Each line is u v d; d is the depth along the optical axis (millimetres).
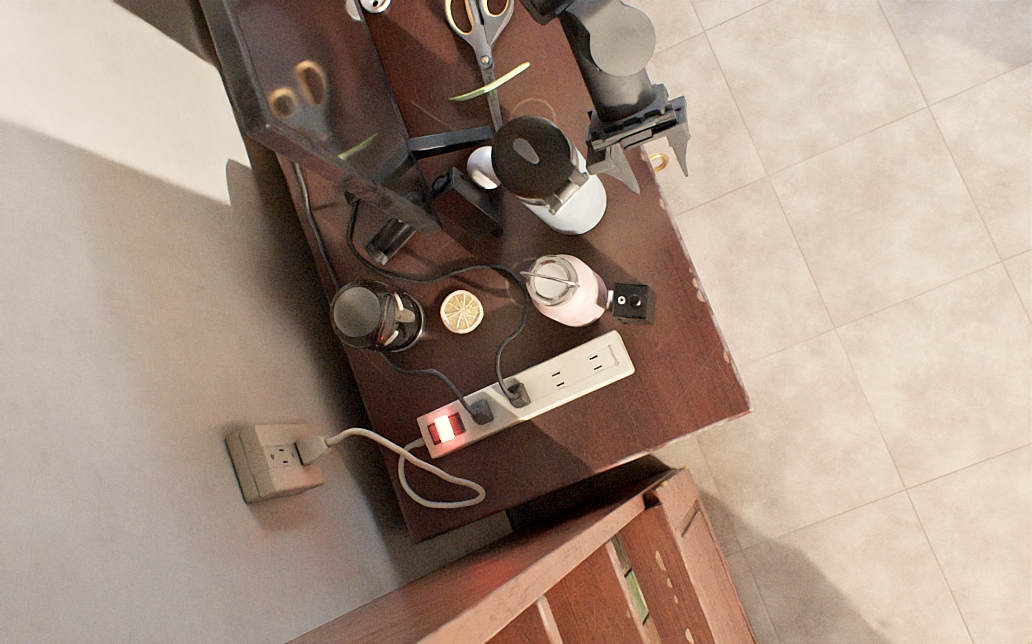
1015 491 1722
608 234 1205
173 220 1083
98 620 732
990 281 1762
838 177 1835
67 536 736
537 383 1173
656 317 1183
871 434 1782
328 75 978
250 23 821
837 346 1808
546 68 1241
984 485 1734
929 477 1754
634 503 1162
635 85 922
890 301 1796
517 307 1221
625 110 928
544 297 1046
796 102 1864
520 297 1221
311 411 1221
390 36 1291
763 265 1850
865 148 1829
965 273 1772
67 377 809
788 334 1829
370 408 1251
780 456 1812
